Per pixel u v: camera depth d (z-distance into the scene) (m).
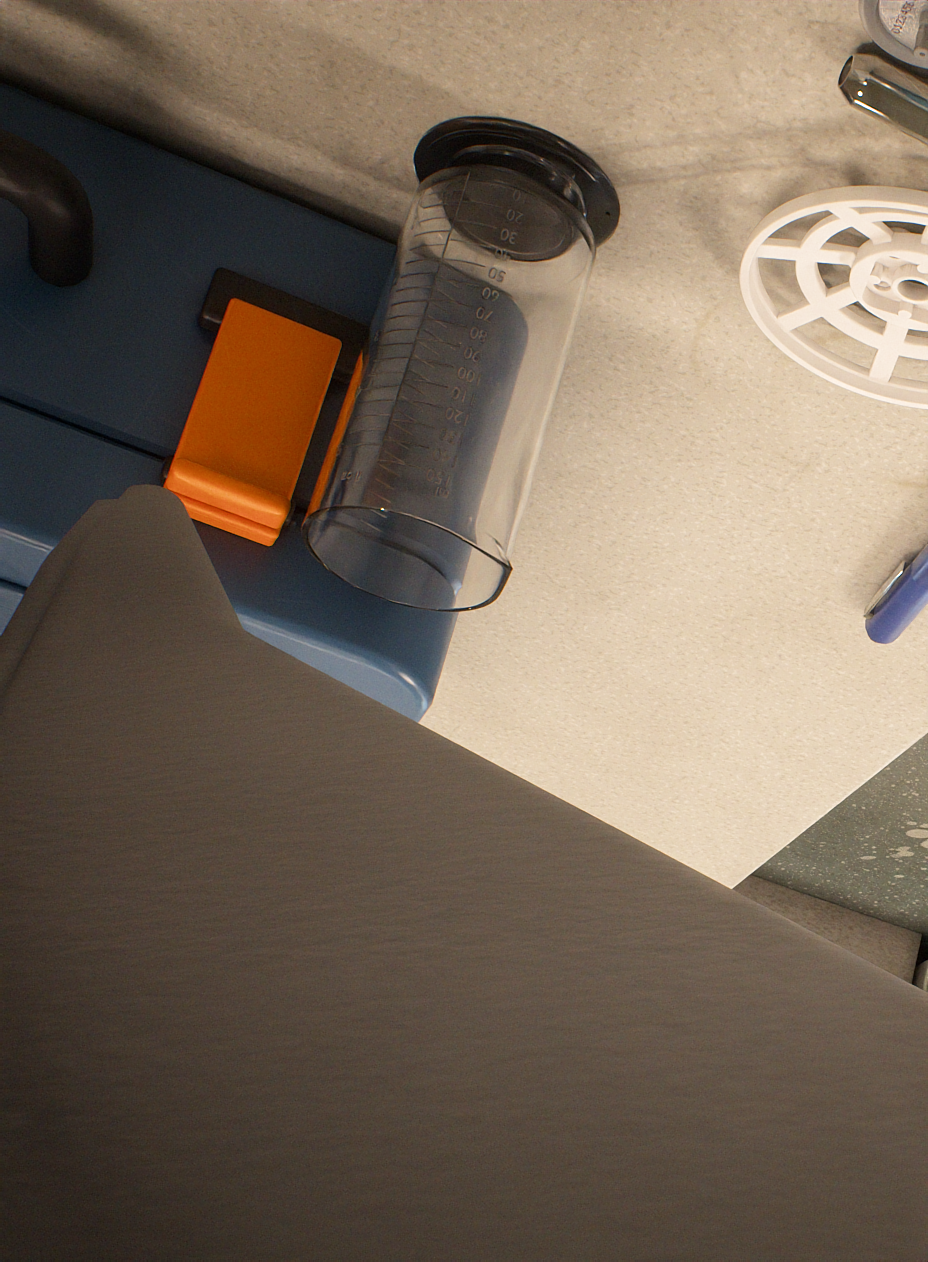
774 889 3.327
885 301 0.681
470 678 0.966
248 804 0.055
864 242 0.671
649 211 0.676
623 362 0.746
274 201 0.692
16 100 0.670
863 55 0.598
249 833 0.053
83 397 0.654
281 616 0.658
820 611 0.863
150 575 0.080
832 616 0.865
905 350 0.697
